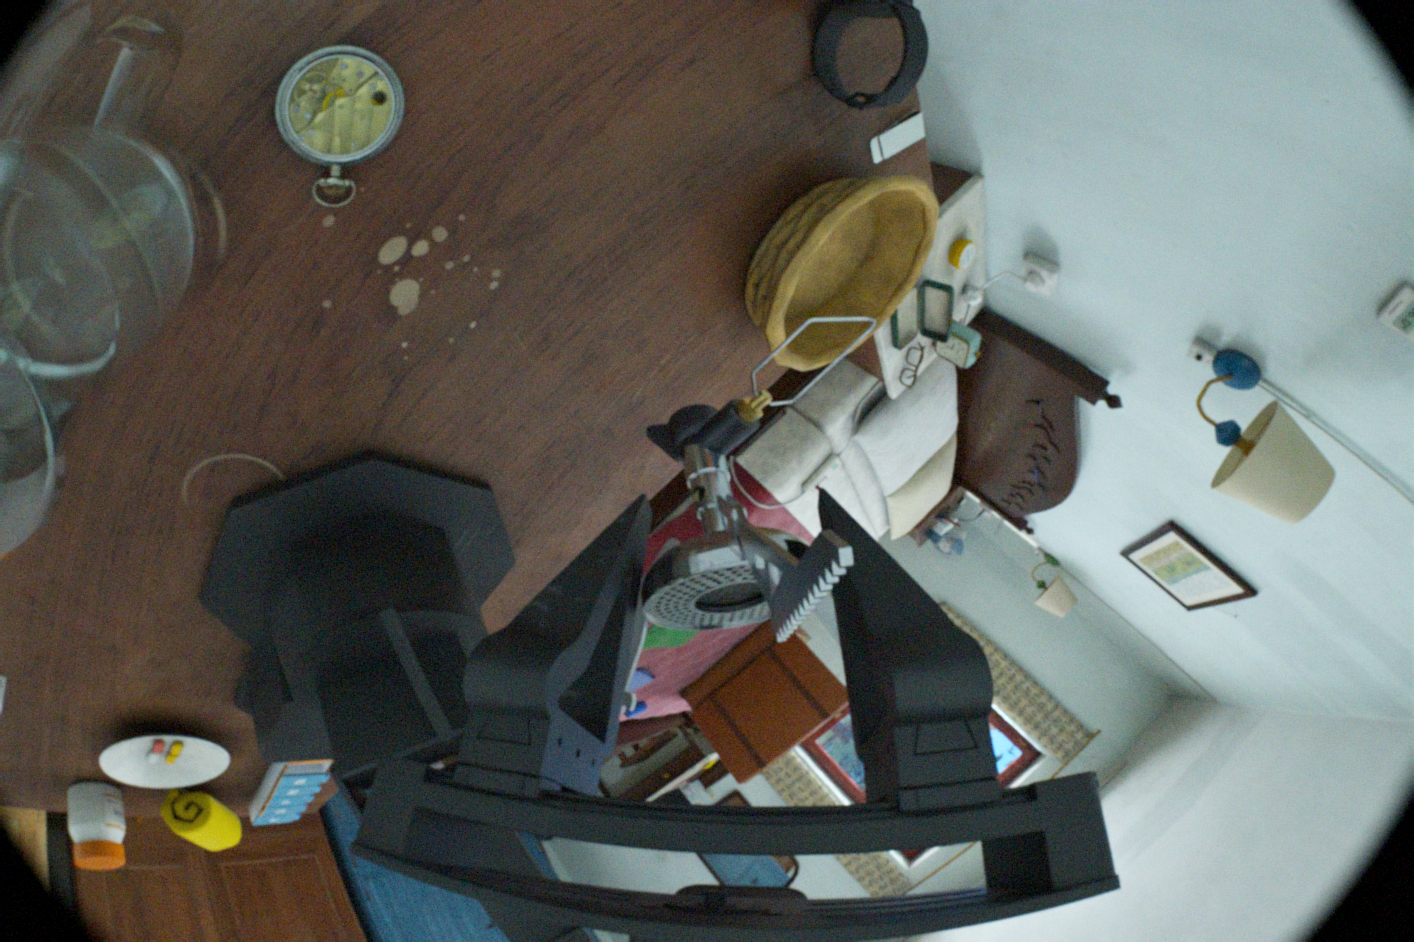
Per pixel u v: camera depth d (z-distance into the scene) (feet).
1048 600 7.152
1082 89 1.821
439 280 0.721
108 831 0.633
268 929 3.489
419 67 0.504
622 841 0.243
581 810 0.266
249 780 1.112
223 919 3.149
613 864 9.701
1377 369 1.317
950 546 9.353
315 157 0.480
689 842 0.240
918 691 0.267
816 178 1.027
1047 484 5.395
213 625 0.782
